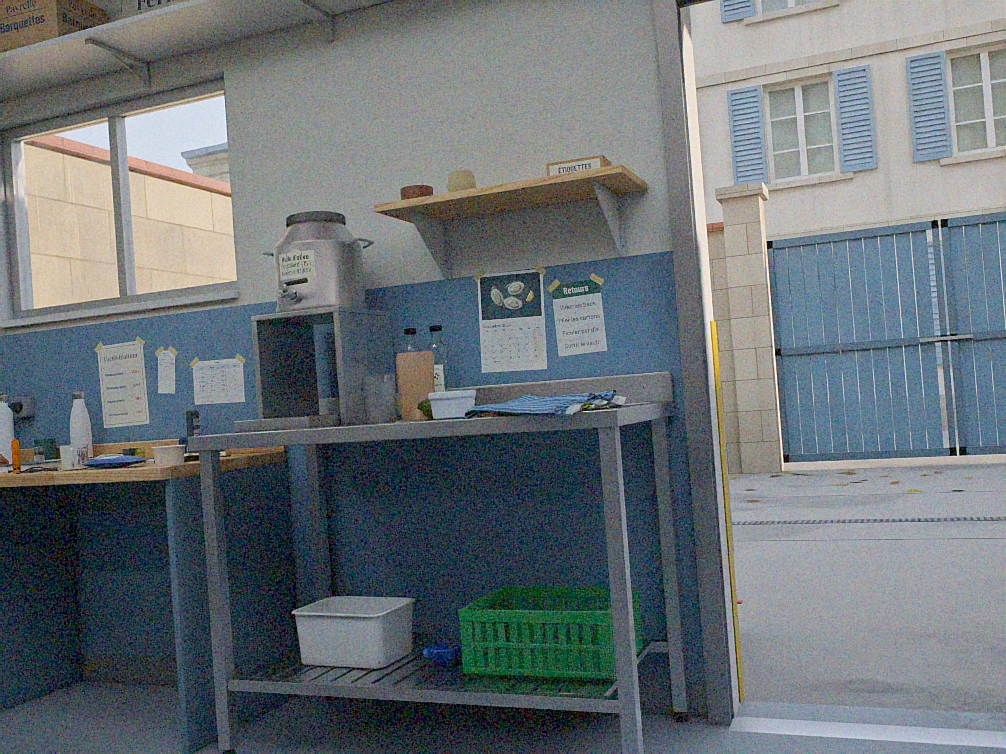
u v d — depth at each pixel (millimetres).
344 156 3113
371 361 2867
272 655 3055
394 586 3061
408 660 2671
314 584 3175
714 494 2666
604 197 2638
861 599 3941
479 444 2943
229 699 2615
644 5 2733
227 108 3285
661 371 2727
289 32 3187
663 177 2718
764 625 3637
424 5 2997
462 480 2966
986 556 4634
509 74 2892
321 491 3101
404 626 2707
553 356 2849
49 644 3435
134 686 3426
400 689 2409
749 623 3684
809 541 5416
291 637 3155
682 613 2679
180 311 3372
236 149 3273
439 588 3001
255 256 3249
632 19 2747
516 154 2886
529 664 2408
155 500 3383
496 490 2924
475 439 2948
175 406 3385
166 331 3396
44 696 3382
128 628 3478
